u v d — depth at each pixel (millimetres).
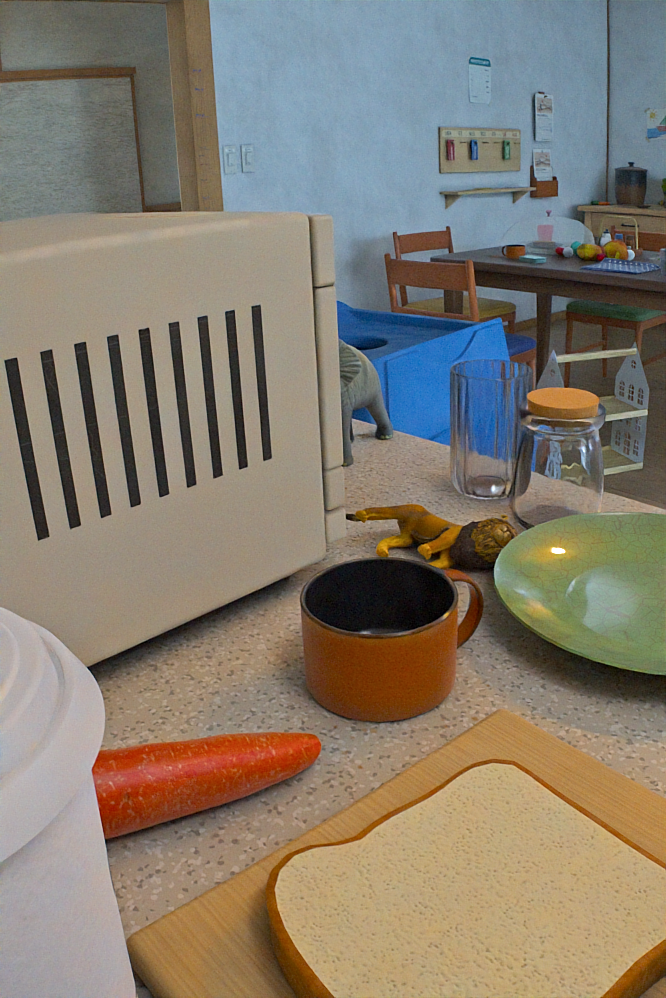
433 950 238
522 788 303
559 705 407
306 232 448
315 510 512
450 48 4357
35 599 395
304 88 3784
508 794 301
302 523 507
